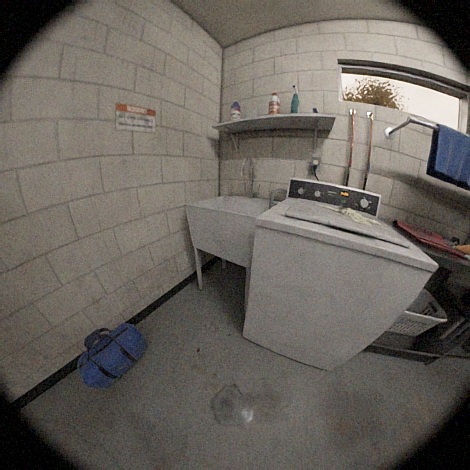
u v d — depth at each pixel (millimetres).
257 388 524
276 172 1062
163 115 661
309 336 526
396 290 266
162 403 390
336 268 375
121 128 485
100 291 580
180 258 1175
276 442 241
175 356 675
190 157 990
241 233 744
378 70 321
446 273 376
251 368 643
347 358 439
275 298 554
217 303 1145
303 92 680
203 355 712
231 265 1685
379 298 307
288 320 560
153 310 976
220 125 909
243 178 1239
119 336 537
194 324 931
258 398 469
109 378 359
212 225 837
